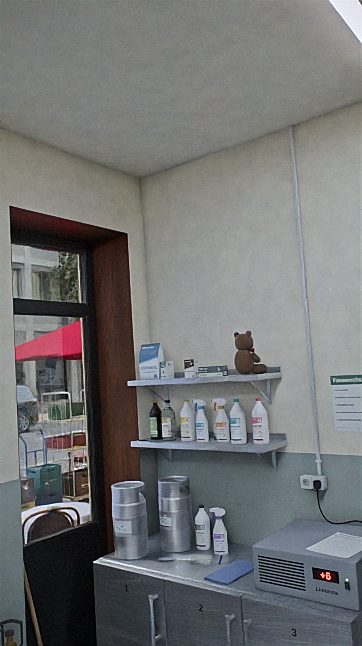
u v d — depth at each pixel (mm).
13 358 2807
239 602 2485
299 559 2419
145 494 3497
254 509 3165
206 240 3429
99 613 3026
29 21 2040
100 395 3725
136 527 3073
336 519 2866
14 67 2335
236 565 2852
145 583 2829
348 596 2281
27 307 3316
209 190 3426
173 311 3574
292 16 2110
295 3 2035
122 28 2117
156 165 3558
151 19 2074
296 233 3054
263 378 2909
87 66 2363
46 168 3115
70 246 3646
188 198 3526
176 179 3591
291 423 3039
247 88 2639
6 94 2552
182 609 2680
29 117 2792
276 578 2484
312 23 2162
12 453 2744
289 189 3088
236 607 2494
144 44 2230
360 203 2838
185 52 2305
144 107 2764
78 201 3290
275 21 2134
